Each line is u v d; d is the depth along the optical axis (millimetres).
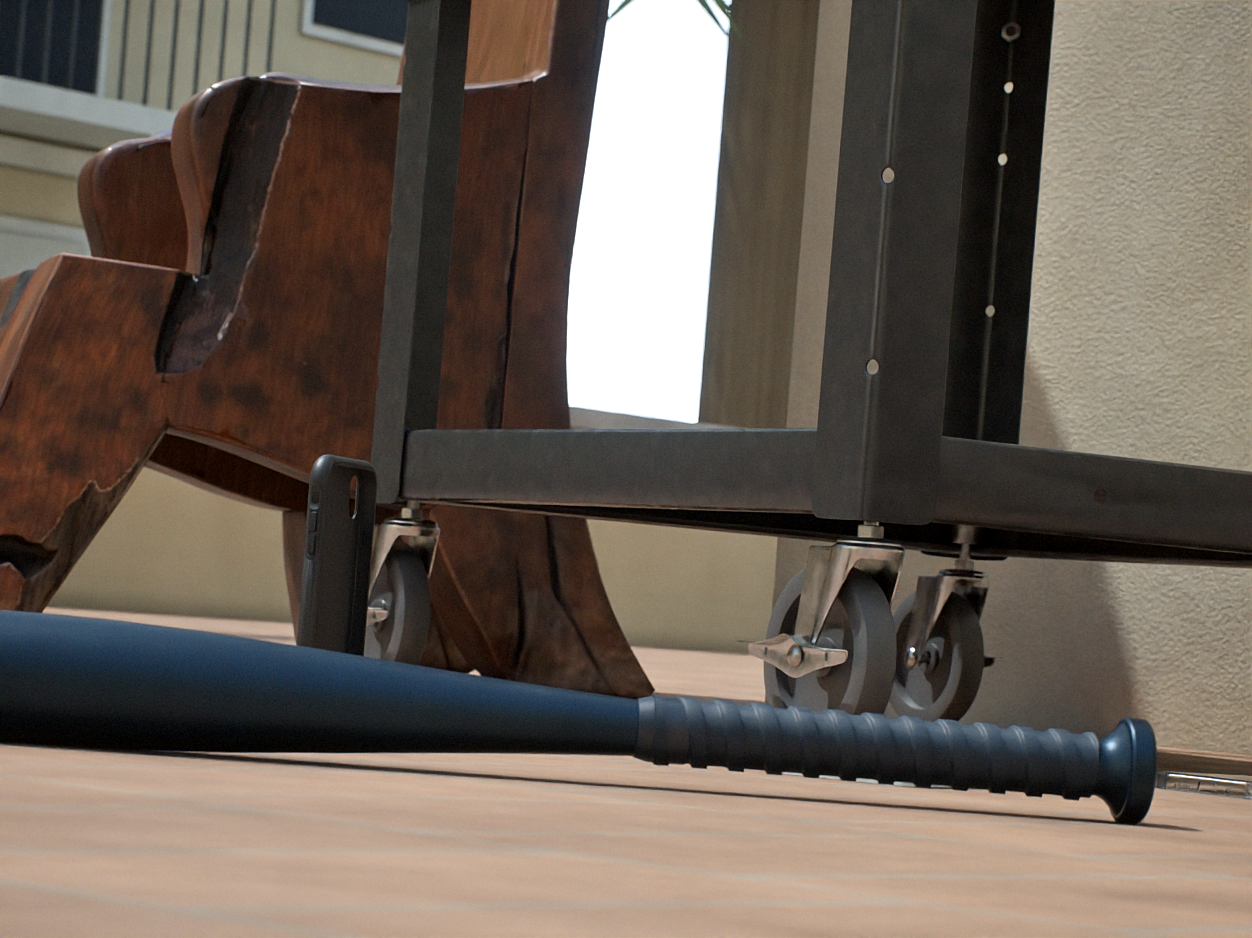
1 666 1578
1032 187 3037
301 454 3179
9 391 3103
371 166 3206
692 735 1624
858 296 2227
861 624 2224
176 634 1603
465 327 3228
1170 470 2330
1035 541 2985
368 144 3206
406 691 1607
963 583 3014
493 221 3240
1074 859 1342
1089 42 3208
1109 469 2305
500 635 3228
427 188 2801
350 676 1605
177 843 1068
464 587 3217
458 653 3707
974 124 3061
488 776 1622
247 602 7797
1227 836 1612
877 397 2211
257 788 1386
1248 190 3087
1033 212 3032
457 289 3227
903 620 3085
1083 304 3190
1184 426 3111
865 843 1337
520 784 1573
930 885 1140
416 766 1664
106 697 1583
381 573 2804
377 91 3210
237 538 7769
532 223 3251
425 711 1607
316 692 1598
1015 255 3049
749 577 9011
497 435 2614
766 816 1469
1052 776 1644
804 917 975
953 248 2238
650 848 1211
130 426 3134
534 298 3249
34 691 1580
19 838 1042
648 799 1530
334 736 1604
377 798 1381
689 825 1363
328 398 3188
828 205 3391
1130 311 3157
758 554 9033
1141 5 3174
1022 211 3046
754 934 910
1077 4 3220
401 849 1115
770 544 9065
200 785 1377
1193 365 3110
